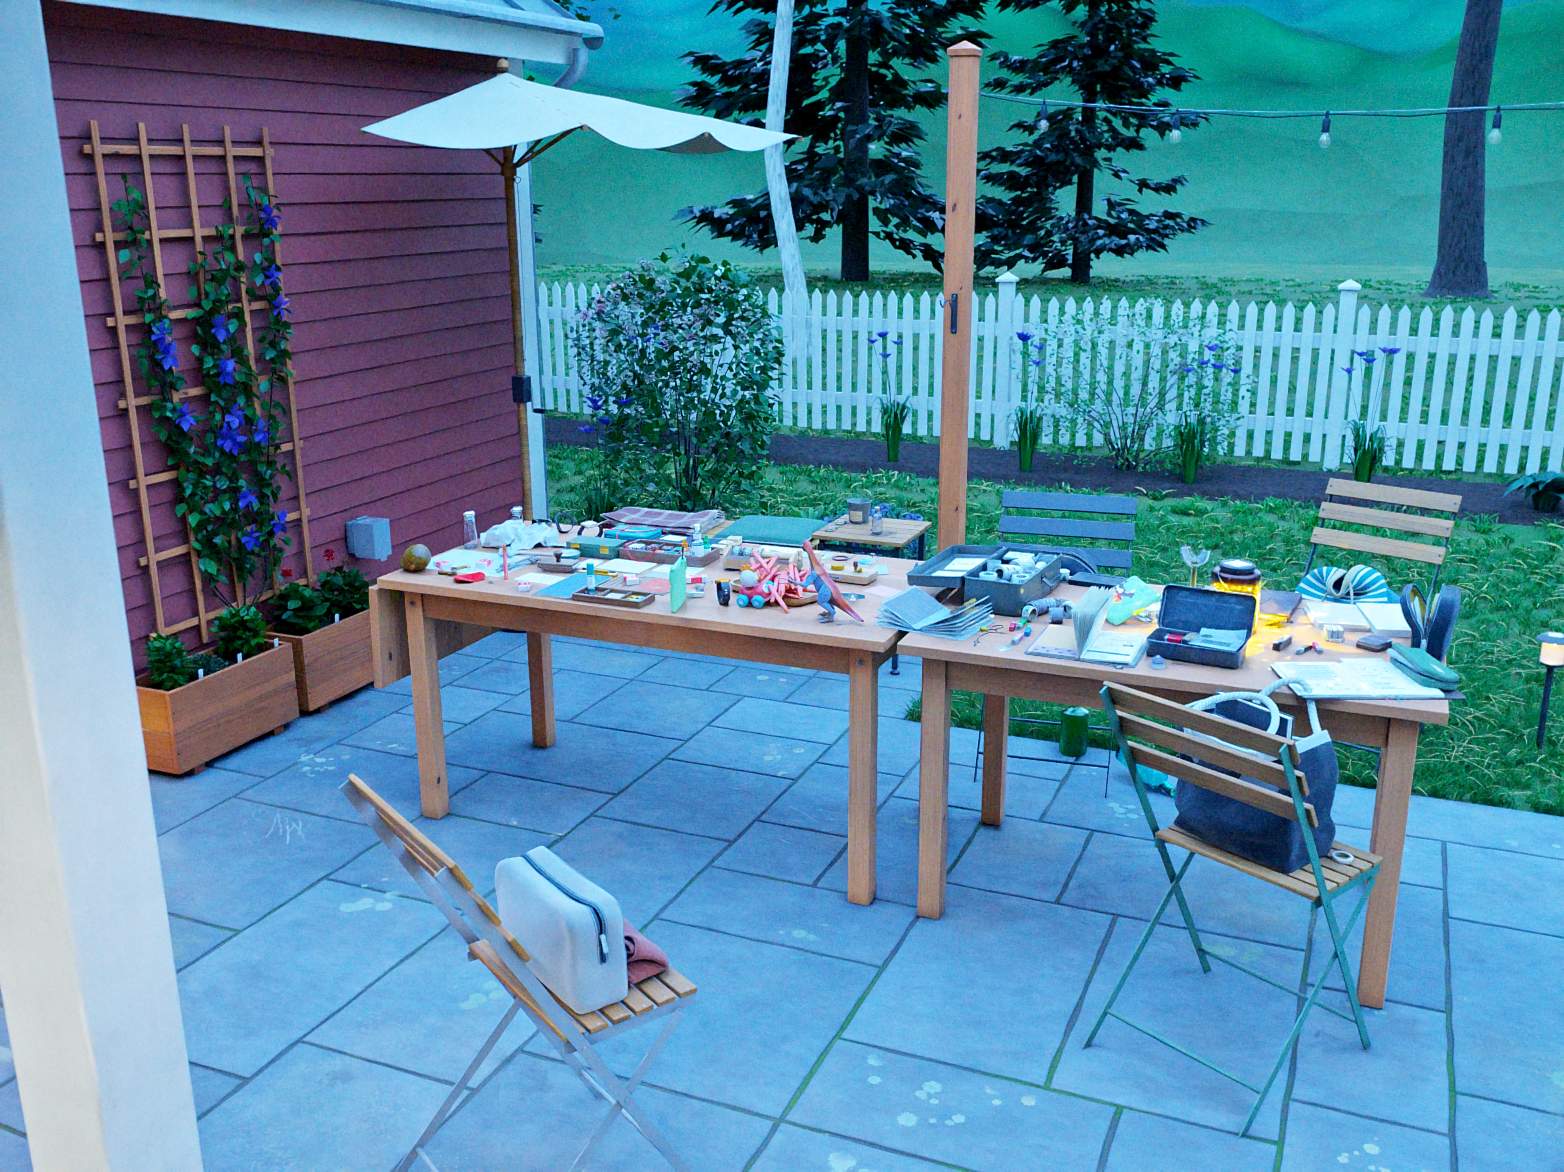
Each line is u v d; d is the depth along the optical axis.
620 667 5.485
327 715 5.014
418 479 5.792
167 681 4.422
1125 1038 3.109
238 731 4.652
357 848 4.013
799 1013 3.208
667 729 4.866
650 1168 2.710
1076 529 4.517
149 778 4.492
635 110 5.613
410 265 5.609
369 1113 2.875
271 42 4.811
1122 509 4.494
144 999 1.498
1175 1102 2.893
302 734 4.842
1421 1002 3.237
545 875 2.534
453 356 5.930
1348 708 3.015
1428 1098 2.900
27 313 1.286
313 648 4.942
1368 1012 3.199
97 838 1.420
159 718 4.408
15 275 1.271
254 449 4.856
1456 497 4.497
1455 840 4.023
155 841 1.490
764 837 4.066
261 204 4.857
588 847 4.011
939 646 3.371
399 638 4.118
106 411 4.353
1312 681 3.094
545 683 4.655
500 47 5.640
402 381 5.635
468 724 4.934
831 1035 3.126
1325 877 2.867
